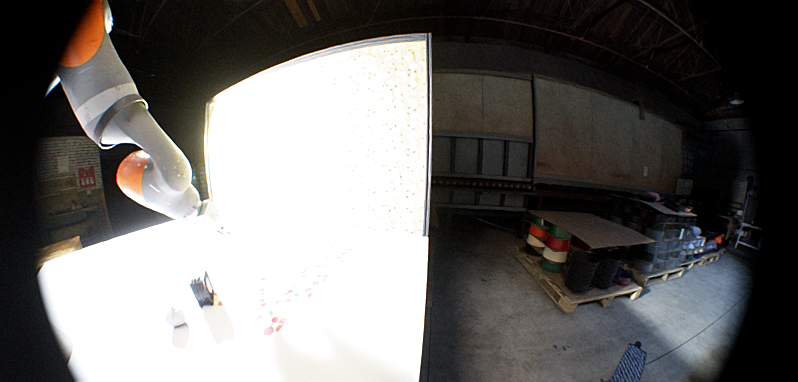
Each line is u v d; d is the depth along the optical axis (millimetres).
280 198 975
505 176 2609
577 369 568
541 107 2192
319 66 767
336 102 795
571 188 3107
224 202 1115
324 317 339
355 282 478
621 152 1932
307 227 912
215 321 249
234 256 530
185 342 171
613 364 471
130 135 122
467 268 1938
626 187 2011
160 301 224
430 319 1225
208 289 293
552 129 2226
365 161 832
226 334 230
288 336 272
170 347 144
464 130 2619
